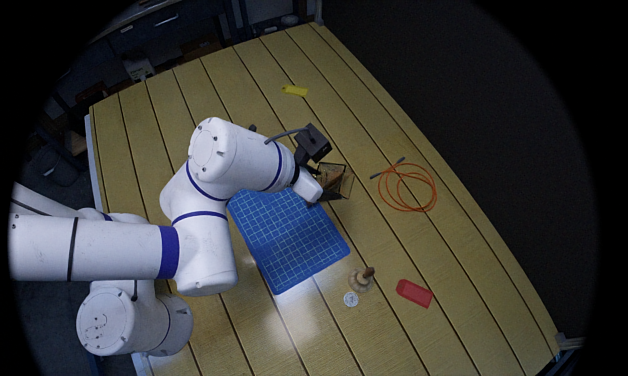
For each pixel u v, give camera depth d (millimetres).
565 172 577
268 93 1109
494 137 744
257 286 839
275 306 819
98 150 1025
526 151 664
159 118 1073
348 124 1050
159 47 1884
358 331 794
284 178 473
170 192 456
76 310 1497
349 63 1175
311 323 802
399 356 769
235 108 1082
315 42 1229
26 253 246
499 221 868
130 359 1411
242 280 845
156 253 358
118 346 514
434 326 796
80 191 1777
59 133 1966
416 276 848
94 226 313
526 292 825
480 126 772
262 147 415
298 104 1086
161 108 1092
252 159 399
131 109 1097
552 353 754
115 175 981
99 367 1277
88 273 305
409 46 869
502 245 881
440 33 725
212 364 763
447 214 919
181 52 2015
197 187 422
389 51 972
